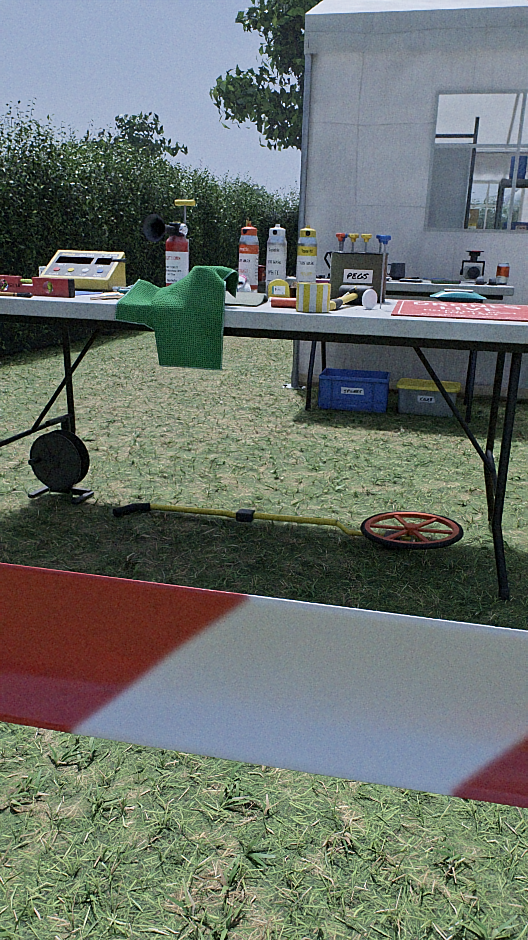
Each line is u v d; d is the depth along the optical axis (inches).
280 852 46.10
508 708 7.25
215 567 86.33
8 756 53.83
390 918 41.87
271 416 164.41
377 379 168.84
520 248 178.80
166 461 127.76
